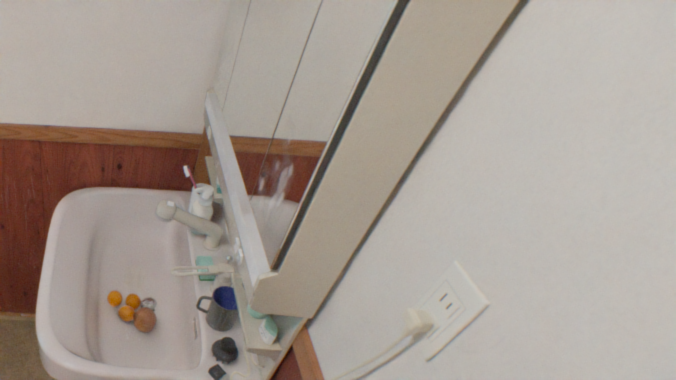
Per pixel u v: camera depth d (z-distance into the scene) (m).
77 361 1.108
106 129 1.449
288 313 0.882
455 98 0.575
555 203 0.446
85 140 1.473
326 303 0.864
